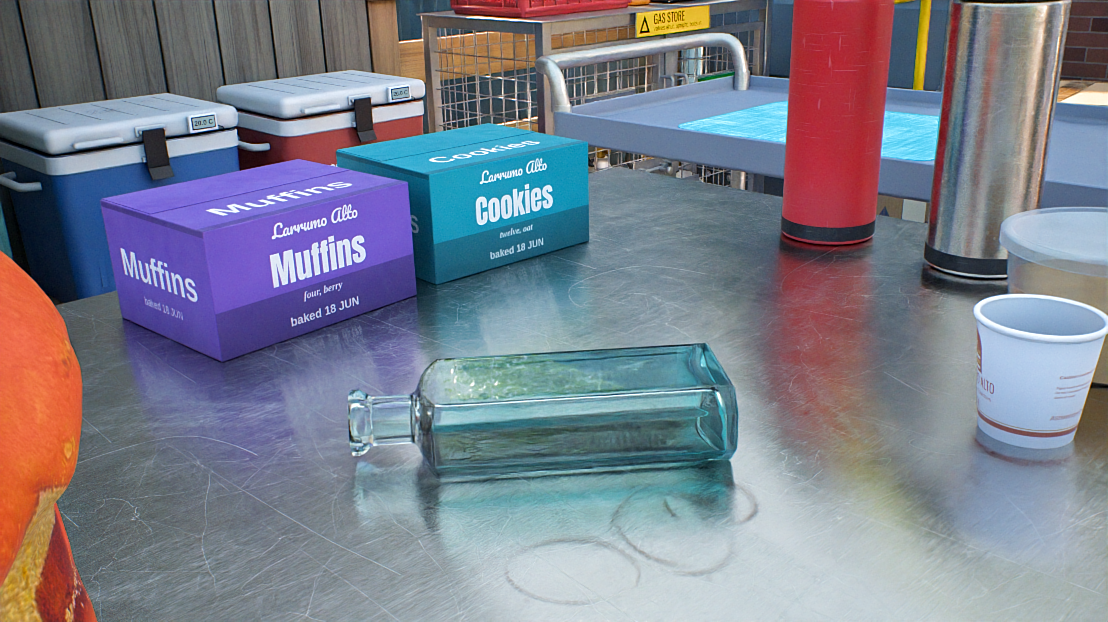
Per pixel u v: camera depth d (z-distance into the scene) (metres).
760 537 0.447
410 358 0.645
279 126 2.237
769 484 0.489
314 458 0.526
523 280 0.783
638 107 1.559
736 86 1.708
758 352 0.640
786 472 0.500
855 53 0.789
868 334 0.663
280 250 0.661
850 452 0.517
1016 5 0.690
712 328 0.680
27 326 0.249
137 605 0.414
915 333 0.662
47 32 2.222
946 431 0.535
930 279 0.760
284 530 0.463
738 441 0.531
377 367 0.633
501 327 0.691
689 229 0.902
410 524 0.465
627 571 0.426
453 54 2.777
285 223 0.659
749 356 0.634
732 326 0.682
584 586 0.418
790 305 0.716
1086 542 0.439
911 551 0.435
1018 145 0.720
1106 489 0.478
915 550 0.436
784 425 0.546
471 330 0.688
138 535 0.463
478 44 3.077
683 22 2.817
